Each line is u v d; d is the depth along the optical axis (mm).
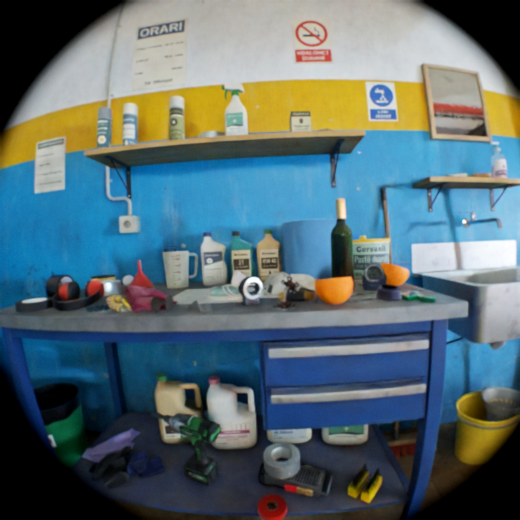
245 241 1142
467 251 1241
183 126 1077
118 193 1258
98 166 1253
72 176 1257
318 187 1243
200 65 1220
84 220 1268
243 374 1294
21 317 631
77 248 1276
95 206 1263
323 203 1247
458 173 1228
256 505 746
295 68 1215
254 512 718
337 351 629
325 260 1006
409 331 662
